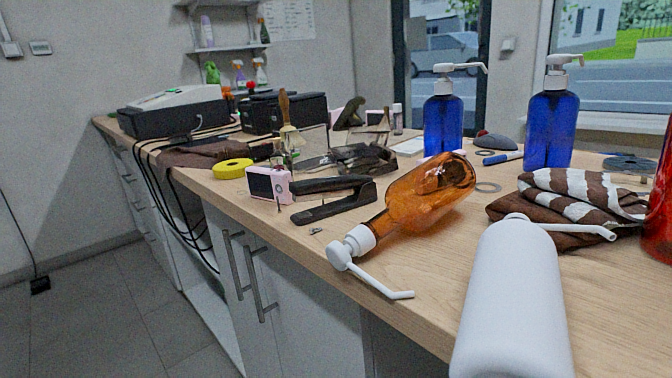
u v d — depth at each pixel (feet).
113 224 8.159
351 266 1.240
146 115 4.201
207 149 3.255
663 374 0.802
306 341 2.082
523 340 0.654
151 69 7.962
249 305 2.783
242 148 2.966
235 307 3.148
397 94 10.850
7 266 7.098
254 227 1.903
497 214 1.510
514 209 1.438
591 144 7.169
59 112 7.089
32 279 7.281
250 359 3.304
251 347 3.138
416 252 1.374
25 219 7.117
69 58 7.005
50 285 6.998
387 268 1.293
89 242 7.928
